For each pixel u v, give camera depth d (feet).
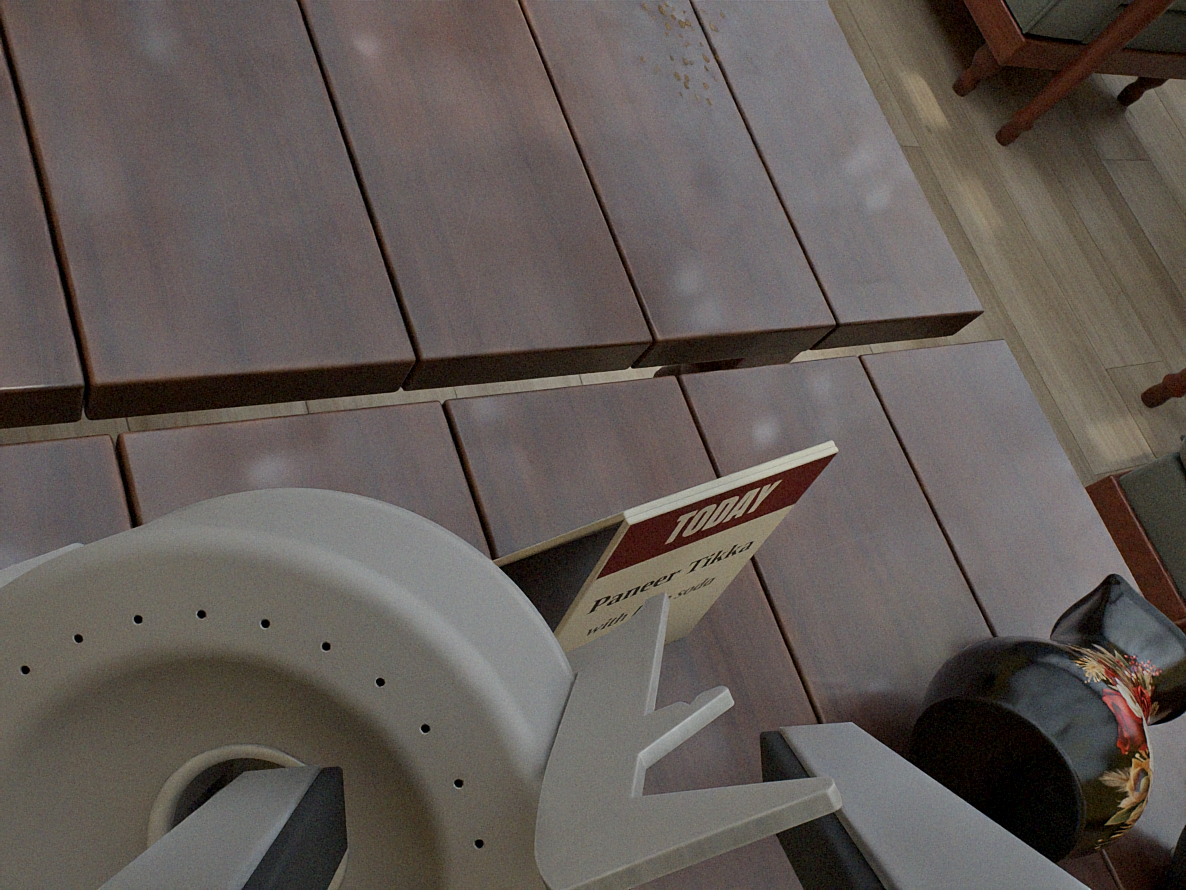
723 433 1.812
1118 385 6.992
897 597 1.824
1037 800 1.456
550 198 1.872
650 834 0.231
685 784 1.484
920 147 7.206
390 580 0.310
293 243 1.587
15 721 0.318
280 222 1.593
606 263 1.865
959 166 7.312
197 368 1.431
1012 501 2.073
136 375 1.389
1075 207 7.758
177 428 1.383
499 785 0.308
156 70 1.614
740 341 1.974
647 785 1.457
